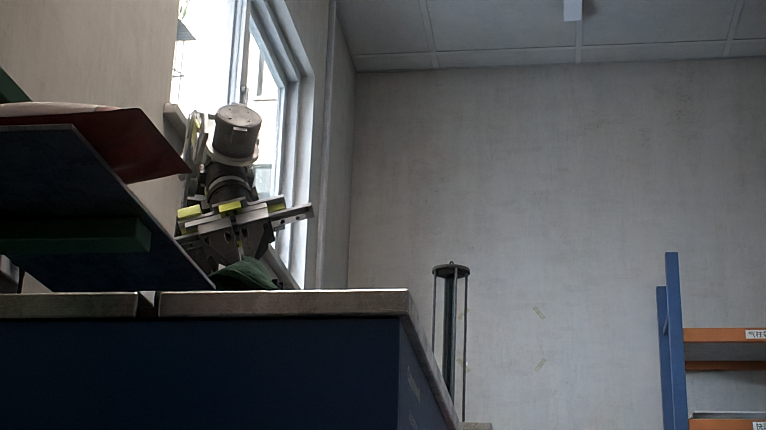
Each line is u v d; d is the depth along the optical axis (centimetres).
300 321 131.6
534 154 501.3
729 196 482.9
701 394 457.1
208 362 131.5
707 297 469.8
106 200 101.1
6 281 183.0
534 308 478.1
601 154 497.1
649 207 486.1
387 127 515.3
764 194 481.2
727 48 495.8
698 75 503.3
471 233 493.0
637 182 490.5
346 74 501.4
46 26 199.7
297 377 129.4
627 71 508.6
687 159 491.0
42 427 131.6
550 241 487.0
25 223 105.7
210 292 133.3
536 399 465.3
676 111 499.0
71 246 106.4
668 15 473.2
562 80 511.4
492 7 471.7
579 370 466.9
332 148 464.8
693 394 457.5
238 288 143.1
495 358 473.3
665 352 460.9
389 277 491.3
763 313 464.5
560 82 511.2
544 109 507.8
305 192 416.8
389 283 490.4
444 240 493.6
